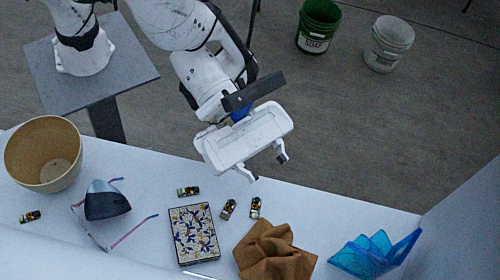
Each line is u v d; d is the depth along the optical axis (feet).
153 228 2.825
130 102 7.484
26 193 2.974
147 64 3.634
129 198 2.938
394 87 7.594
